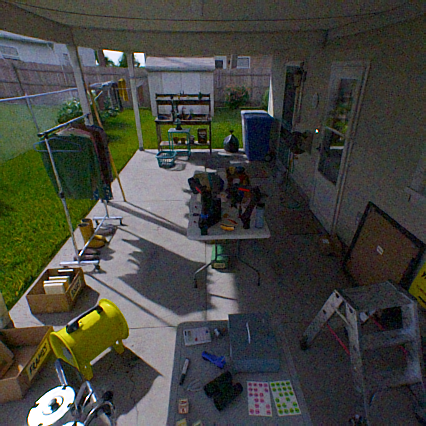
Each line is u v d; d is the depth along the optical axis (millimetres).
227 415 1370
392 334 2041
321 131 4424
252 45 4284
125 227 4430
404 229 2658
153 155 7895
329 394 2240
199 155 7922
